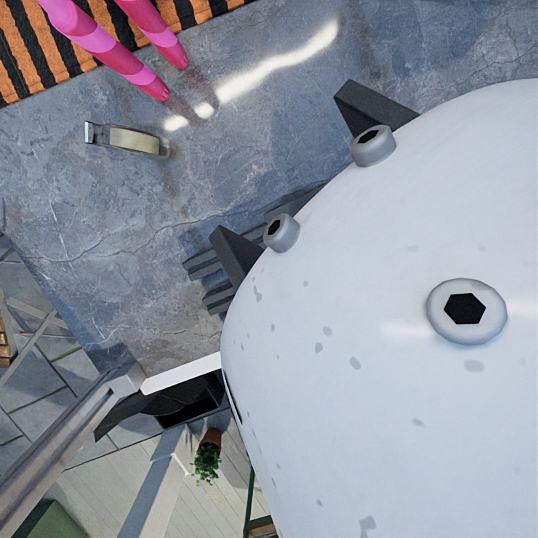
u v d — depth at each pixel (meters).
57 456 0.346
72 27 0.194
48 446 0.335
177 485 1.219
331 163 0.360
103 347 0.469
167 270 0.420
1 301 0.807
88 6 0.330
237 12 0.323
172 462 1.250
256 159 0.366
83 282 0.437
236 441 1.435
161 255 0.414
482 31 0.309
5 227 0.422
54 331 1.337
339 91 0.055
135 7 0.225
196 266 0.388
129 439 1.491
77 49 0.343
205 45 0.335
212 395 1.227
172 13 0.325
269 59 0.333
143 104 0.358
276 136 0.356
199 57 0.339
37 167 0.393
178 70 0.344
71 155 0.384
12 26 0.342
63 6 0.186
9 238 0.427
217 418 1.404
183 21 0.326
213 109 0.353
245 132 0.358
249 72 0.339
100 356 0.474
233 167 0.371
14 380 1.443
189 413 1.318
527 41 0.308
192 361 0.462
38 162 0.390
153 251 0.413
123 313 0.447
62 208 0.406
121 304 0.443
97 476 1.590
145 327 0.451
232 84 0.344
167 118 0.361
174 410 0.884
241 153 0.365
